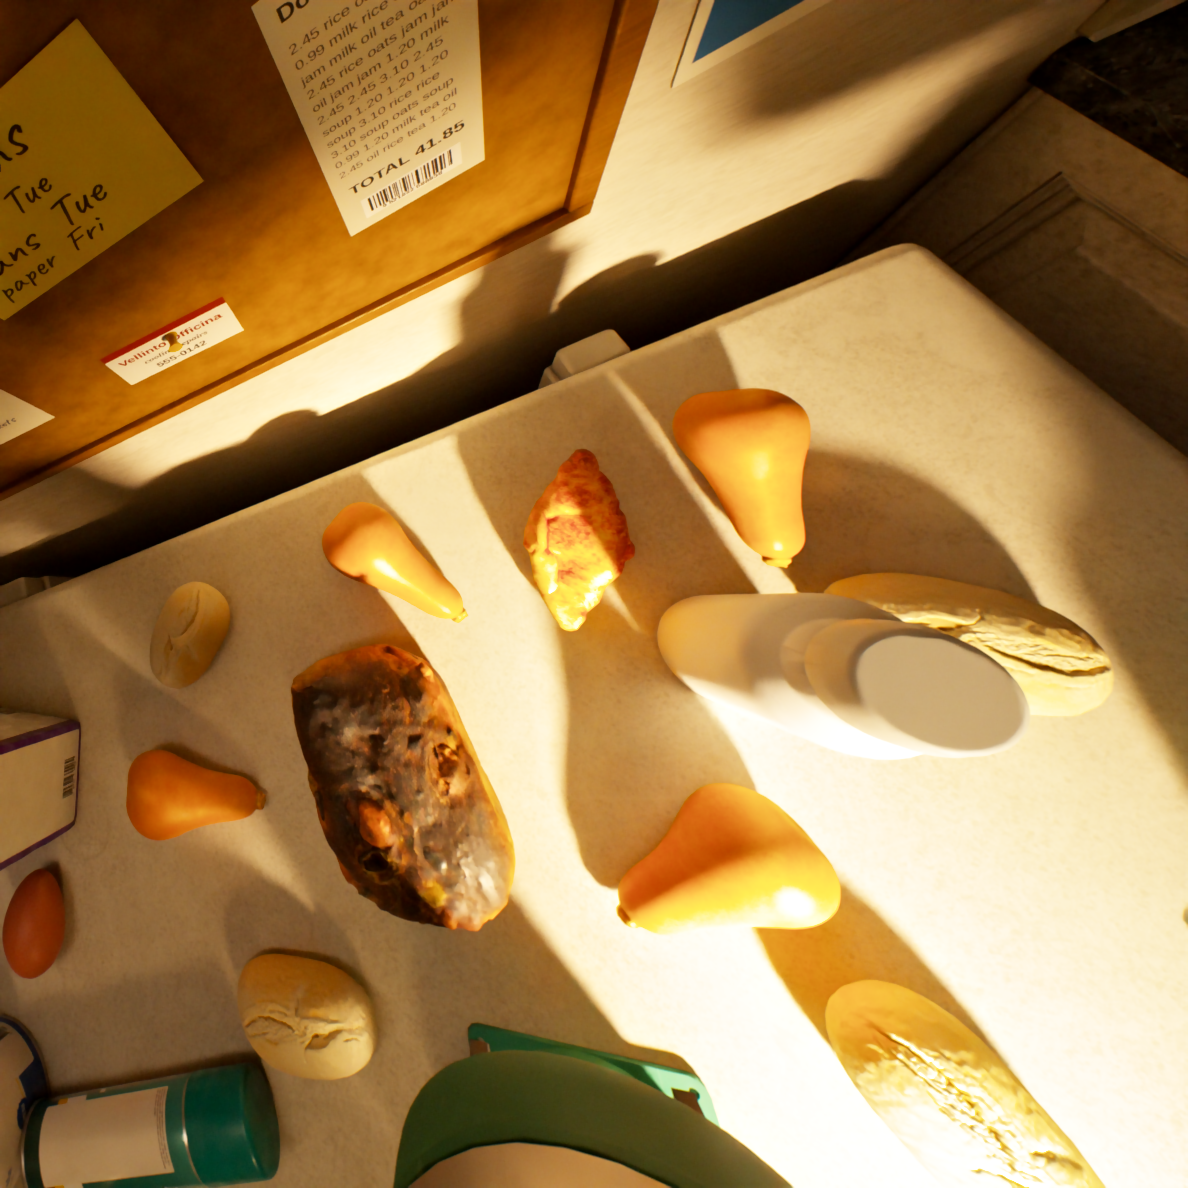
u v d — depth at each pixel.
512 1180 0.083
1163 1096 0.292
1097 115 0.384
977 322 0.399
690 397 0.462
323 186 0.301
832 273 0.445
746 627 0.302
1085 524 0.354
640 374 0.481
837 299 0.437
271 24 0.215
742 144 0.388
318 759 0.434
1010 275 0.494
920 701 0.228
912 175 0.499
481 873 0.374
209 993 0.499
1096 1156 0.295
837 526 0.403
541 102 0.290
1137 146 0.374
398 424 0.734
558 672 0.451
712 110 0.347
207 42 0.216
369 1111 0.429
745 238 0.521
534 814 0.434
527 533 0.460
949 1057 0.302
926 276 0.418
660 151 0.370
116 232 0.289
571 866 0.416
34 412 0.429
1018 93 0.426
